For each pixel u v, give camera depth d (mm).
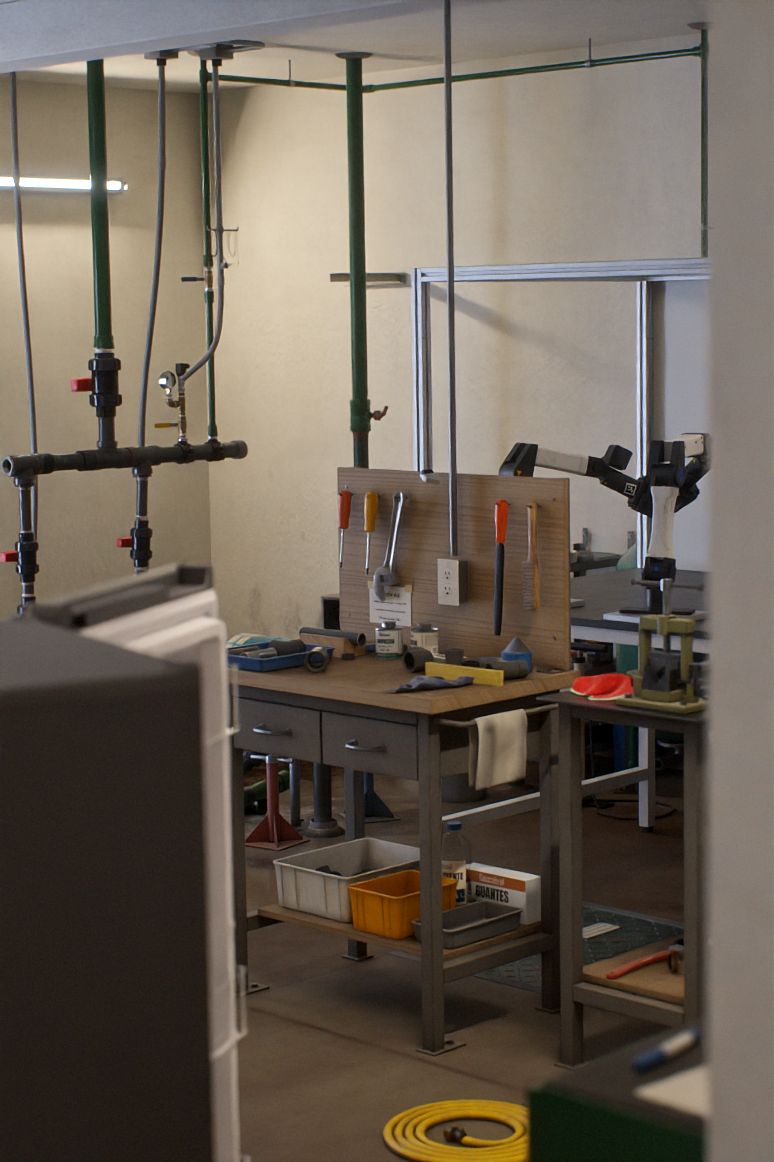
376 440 9455
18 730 2420
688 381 7250
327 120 9477
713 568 1920
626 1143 2407
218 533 10218
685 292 7225
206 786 3445
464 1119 4854
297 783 7620
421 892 5264
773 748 1894
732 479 1897
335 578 9710
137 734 2493
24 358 9453
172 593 3350
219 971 3478
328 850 5921
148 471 8338
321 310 9611
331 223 9519
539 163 8692
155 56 8157
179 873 2535
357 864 5997
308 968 5999
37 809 2440
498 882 5637
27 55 6971
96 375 8168
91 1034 2498
